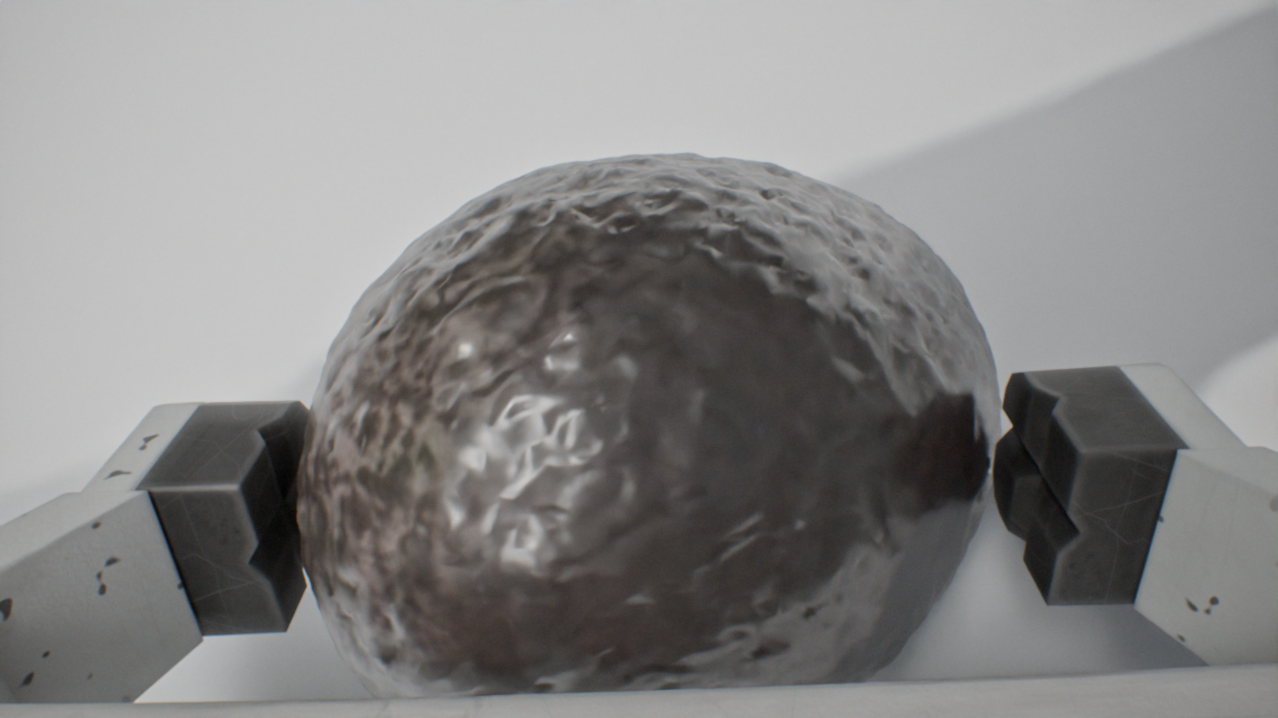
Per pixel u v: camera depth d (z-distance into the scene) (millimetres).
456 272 78
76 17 204
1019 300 148
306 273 175
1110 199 150
